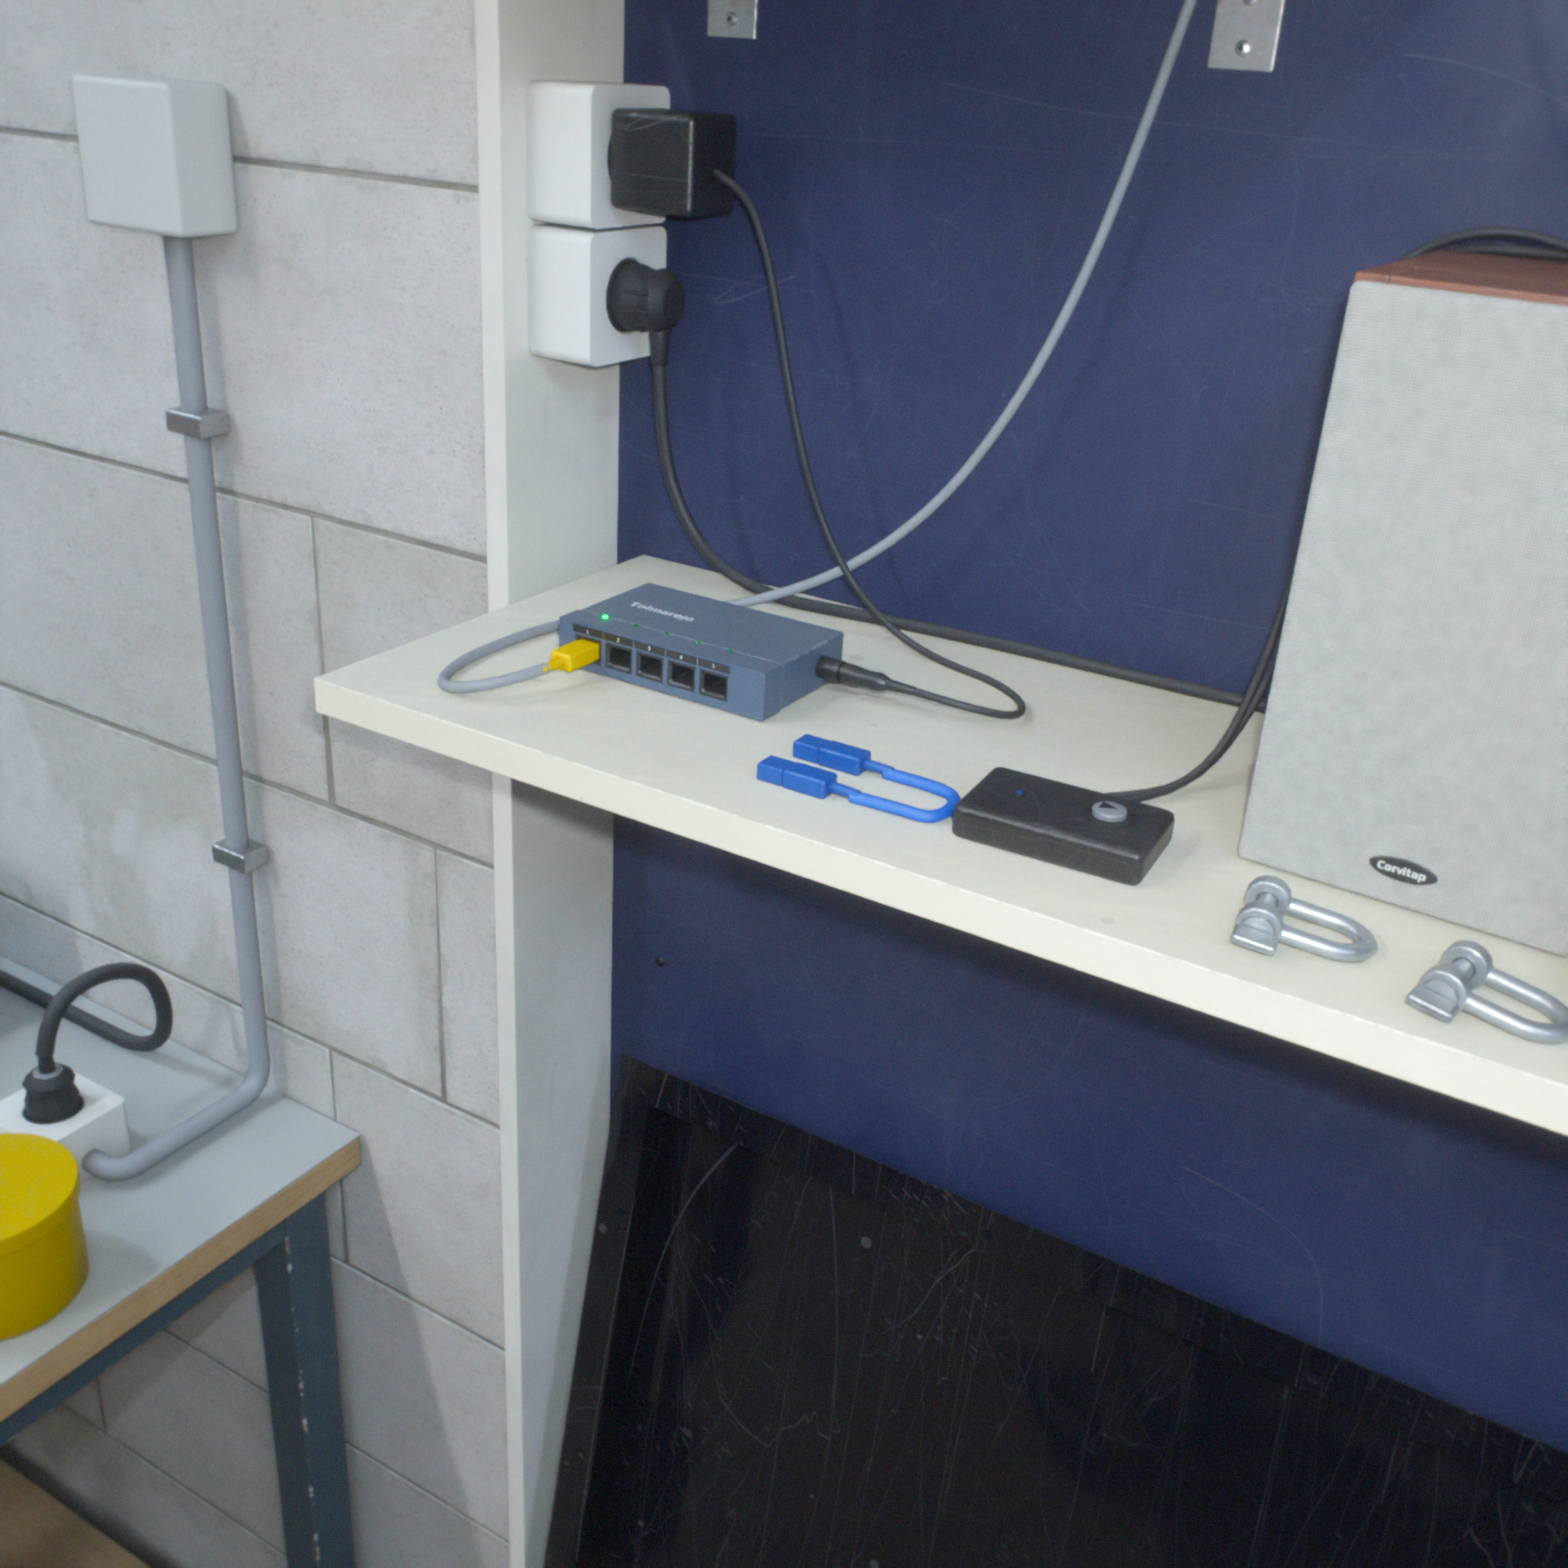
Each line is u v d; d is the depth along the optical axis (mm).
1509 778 572
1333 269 718
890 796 680
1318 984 560
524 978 1023
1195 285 752
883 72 796
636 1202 1113
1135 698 802
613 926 1099
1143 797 685
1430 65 671
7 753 1245
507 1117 1064
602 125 804
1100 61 740
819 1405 1096
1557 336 518
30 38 964
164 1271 1027
